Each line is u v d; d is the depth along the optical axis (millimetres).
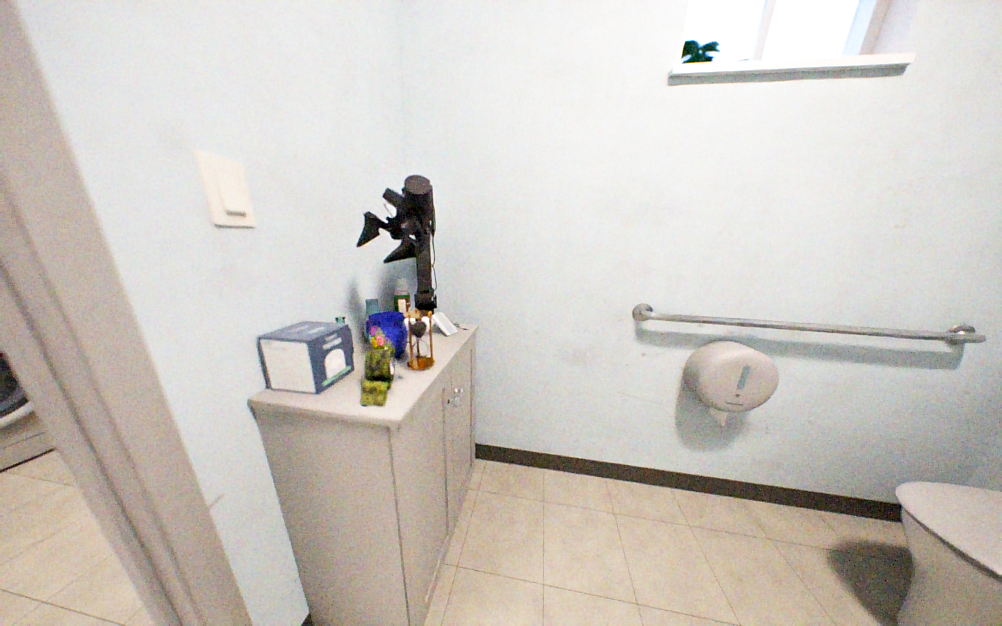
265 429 553
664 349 1094
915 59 756
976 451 1024
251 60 490
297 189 600
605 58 859
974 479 1044
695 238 964
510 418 1302
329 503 589
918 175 824
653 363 1117
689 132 880
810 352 1014
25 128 279
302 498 598
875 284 921
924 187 830
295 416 529
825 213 886
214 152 447
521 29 870
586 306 1093
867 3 819
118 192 351
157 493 403
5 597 810
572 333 1134
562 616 816
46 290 306
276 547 619
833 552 1022
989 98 755
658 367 1119
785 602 869
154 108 377
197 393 450
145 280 381
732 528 1097
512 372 1230
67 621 765
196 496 449
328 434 529
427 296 962
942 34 734
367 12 770
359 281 827
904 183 835
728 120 856
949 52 742
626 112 890
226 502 508
